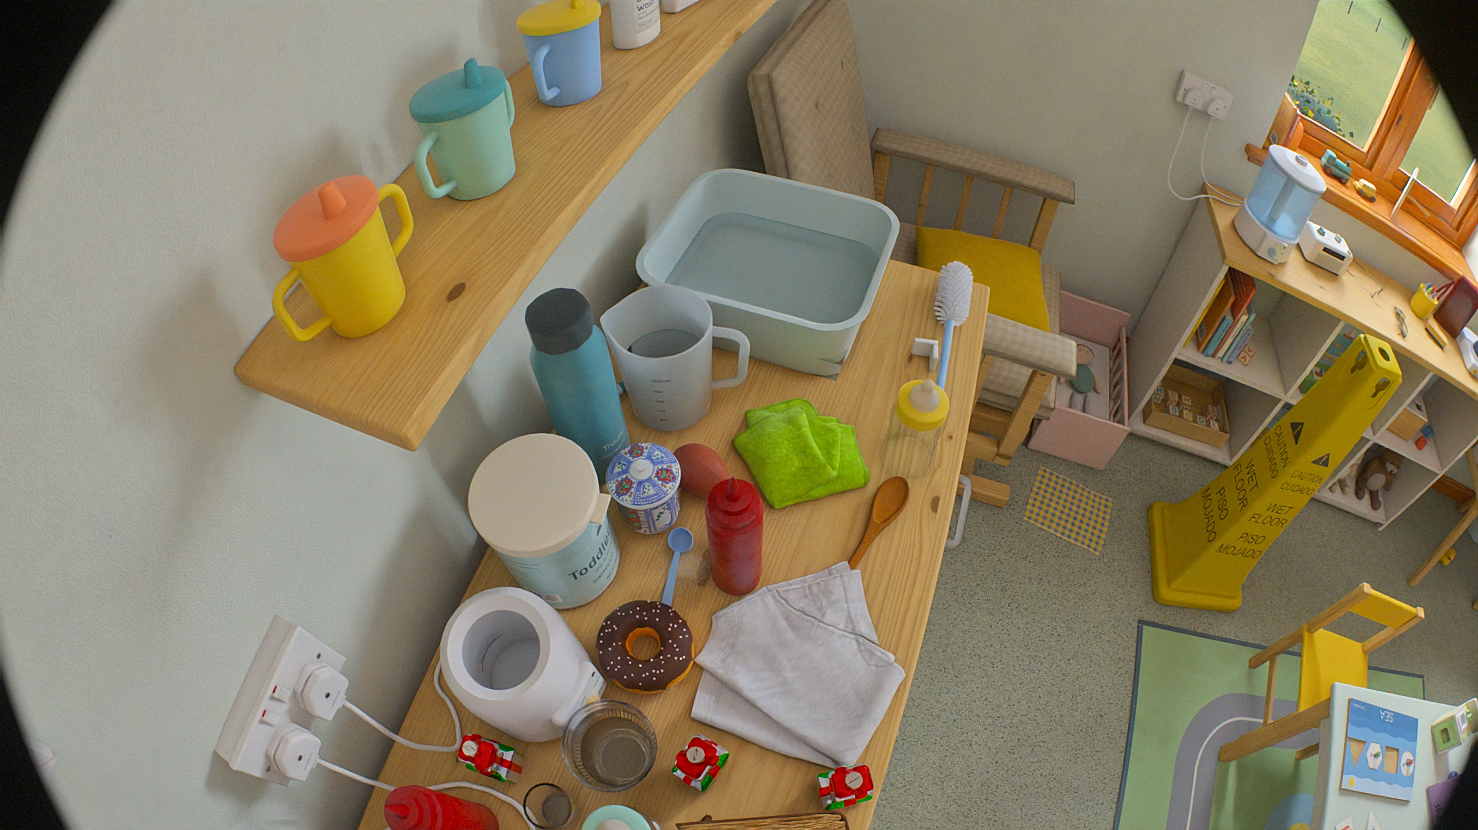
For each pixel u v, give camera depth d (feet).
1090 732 4.791
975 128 5.503
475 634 2.102
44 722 0.774
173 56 0.817
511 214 1.521
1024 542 5.737
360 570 1.979
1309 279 4.186
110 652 1.001
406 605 2.281
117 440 0.986
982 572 5.595
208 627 1.338
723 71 3.767
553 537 2.077
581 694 2.085
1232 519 4.588
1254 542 4.628
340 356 1.290
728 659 2.385
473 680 1.941
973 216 6.291
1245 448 5.726
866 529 2.647
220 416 1.289
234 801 1.436
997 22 4.588
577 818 2.081
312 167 1.346
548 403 2.380
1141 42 4.176
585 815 2.089
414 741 2.195
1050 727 4.842
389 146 1.585
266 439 1.465
